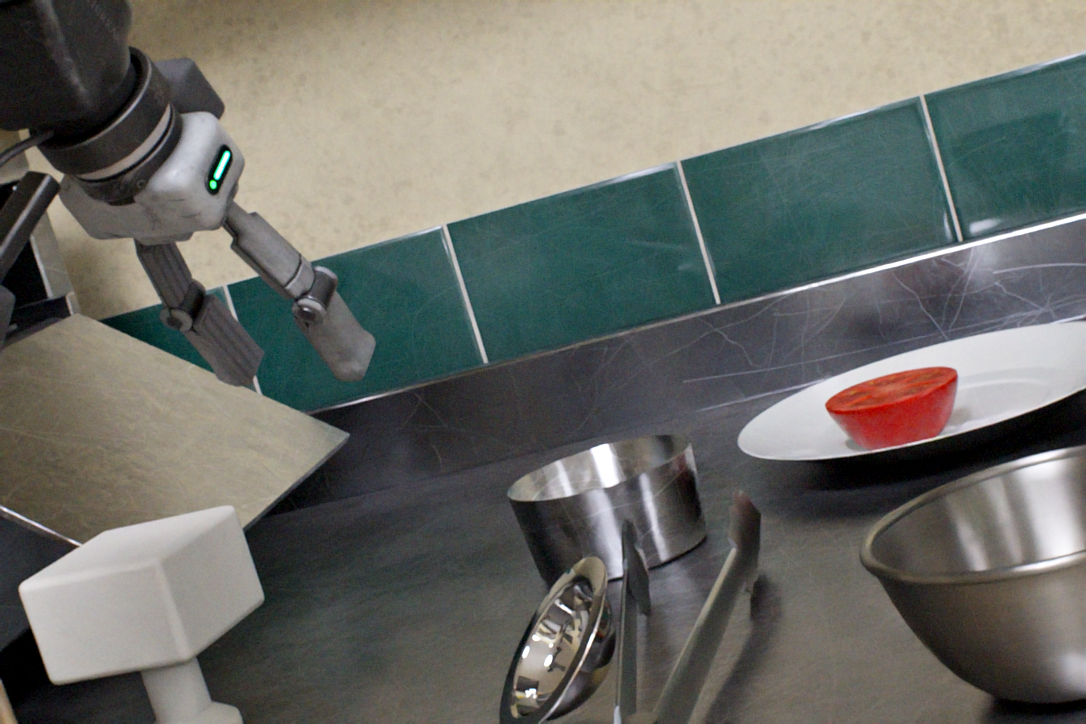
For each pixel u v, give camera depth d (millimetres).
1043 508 735
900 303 1240
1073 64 1209
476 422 1307
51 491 950
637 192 1276
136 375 1124
